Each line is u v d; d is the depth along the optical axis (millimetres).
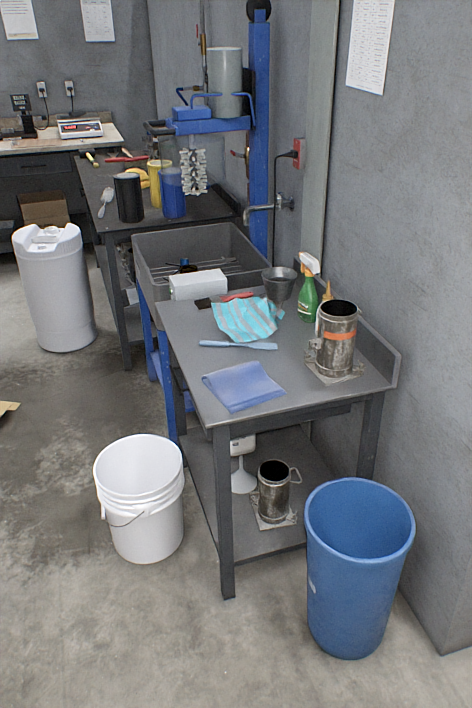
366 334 1690
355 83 1617
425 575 1744
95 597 1936
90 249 4580
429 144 1354
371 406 1651
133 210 2695
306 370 1675
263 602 1906
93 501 2297
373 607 1576
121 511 1883
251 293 2082
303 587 1951
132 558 2028
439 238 1379
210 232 2701
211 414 1509
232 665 1734
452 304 1376
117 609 1897
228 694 1665
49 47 4168
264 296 2089
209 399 1565
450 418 1468
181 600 1919
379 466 1906
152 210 2881
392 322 1657
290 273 2080
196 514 2230
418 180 1419
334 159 1824
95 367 3123
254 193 2338
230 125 2158
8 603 1927
